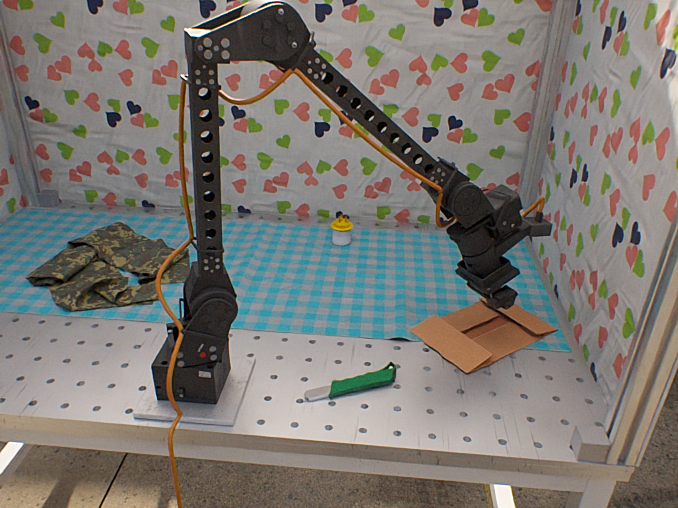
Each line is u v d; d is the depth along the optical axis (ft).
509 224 3.167
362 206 4.970
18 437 3.003
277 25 2.230
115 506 5.345
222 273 2.742
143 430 2.844
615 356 2.958
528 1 4.097
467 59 4.320
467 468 2.822
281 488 5.566
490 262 3.228
